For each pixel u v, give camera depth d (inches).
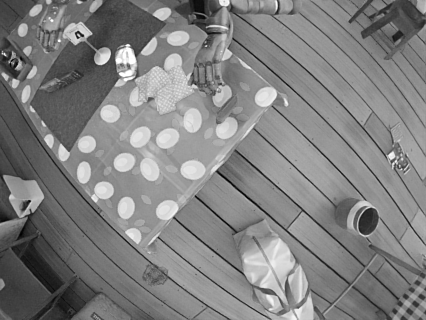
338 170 61.89
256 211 60.85
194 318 59.59
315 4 63.20
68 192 60.75
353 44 62.62
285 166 61.19
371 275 60.04
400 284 59.80
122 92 32.36
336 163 61.34
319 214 60.79
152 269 60.09
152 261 60.27
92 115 32.08
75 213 60.54
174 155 32.07
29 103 32.30
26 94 32.34
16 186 47.77
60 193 60.72
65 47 32.46
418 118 61.93
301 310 46.98
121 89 32.37
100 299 55.37
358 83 62.17
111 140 32.12
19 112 61.52
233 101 25.30
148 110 32.28
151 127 32.20
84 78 32.23
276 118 61.58
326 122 62.22
